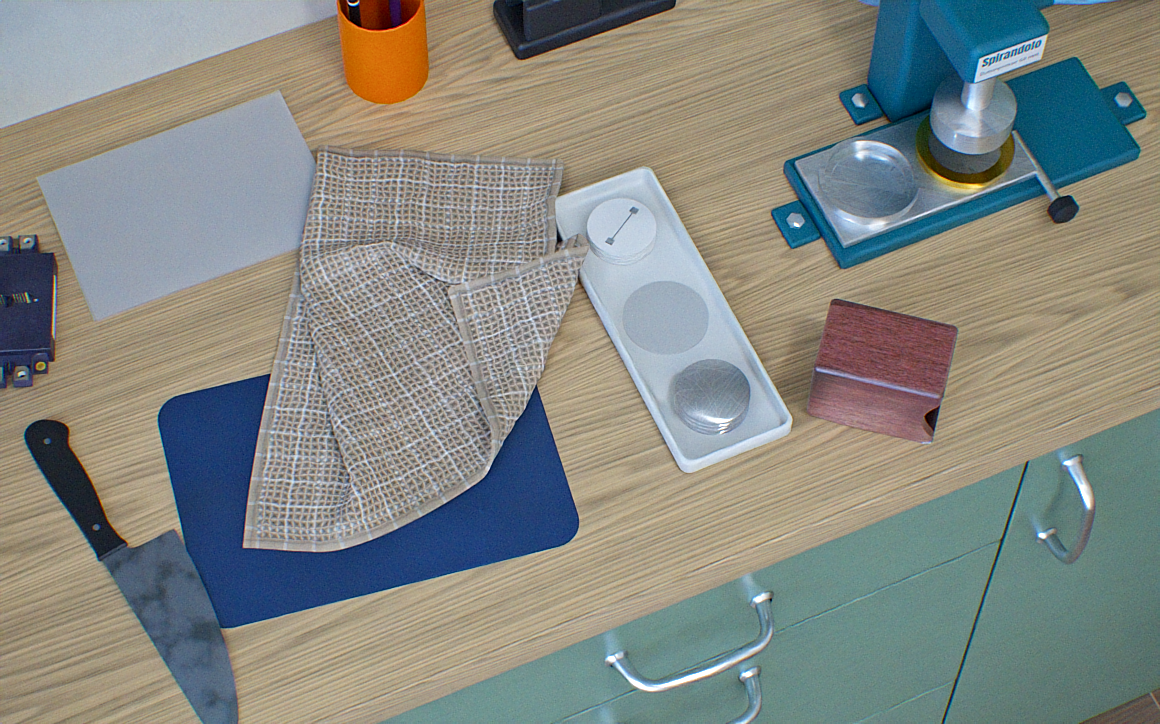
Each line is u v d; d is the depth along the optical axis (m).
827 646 2.161
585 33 2.141
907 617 2.186
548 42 2.129
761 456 1.938
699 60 2.141
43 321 1.976
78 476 1.918
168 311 2.005
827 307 2.010
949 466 1.935
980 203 2.045
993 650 2.353
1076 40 2.155
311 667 1.844
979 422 1.955
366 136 2.097
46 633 1.857
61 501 1.915
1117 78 2.134
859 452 1.941
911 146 2.064
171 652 1.844
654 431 1.950
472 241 2.035
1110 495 2.155
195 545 1.894
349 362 1.965
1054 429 1.954
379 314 1.995
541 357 1.967
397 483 1.918
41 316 1.978
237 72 2.132
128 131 2.099
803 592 2.039
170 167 2.080
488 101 2.117
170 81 2.127
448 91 2.122
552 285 1.991
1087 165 2.066
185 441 1.941
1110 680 2.585
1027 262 2.034
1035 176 2.056
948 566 2.129
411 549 1.893
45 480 1.924
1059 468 2.056
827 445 1.944
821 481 1.927
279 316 2.003
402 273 2.019
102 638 1.855
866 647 2.203
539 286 1.991
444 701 1.914
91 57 2.077
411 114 2.109
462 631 1.859
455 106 2.114
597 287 2.014
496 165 2.078
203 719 1.816
